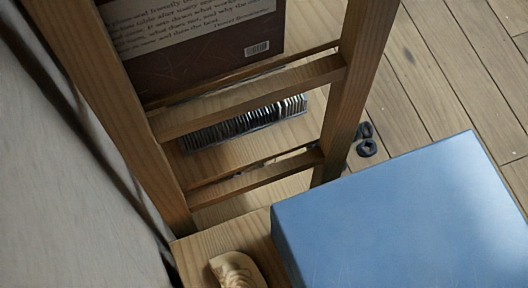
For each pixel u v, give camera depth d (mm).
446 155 865
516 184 1805
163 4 543
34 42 571
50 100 542
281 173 1011
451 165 859
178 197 901
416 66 1964
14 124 389
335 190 844
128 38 569
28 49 529
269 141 1013
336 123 876
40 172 410
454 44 1996
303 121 1028
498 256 808
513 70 1958
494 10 2050
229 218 1310
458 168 857
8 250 292
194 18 581
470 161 861
